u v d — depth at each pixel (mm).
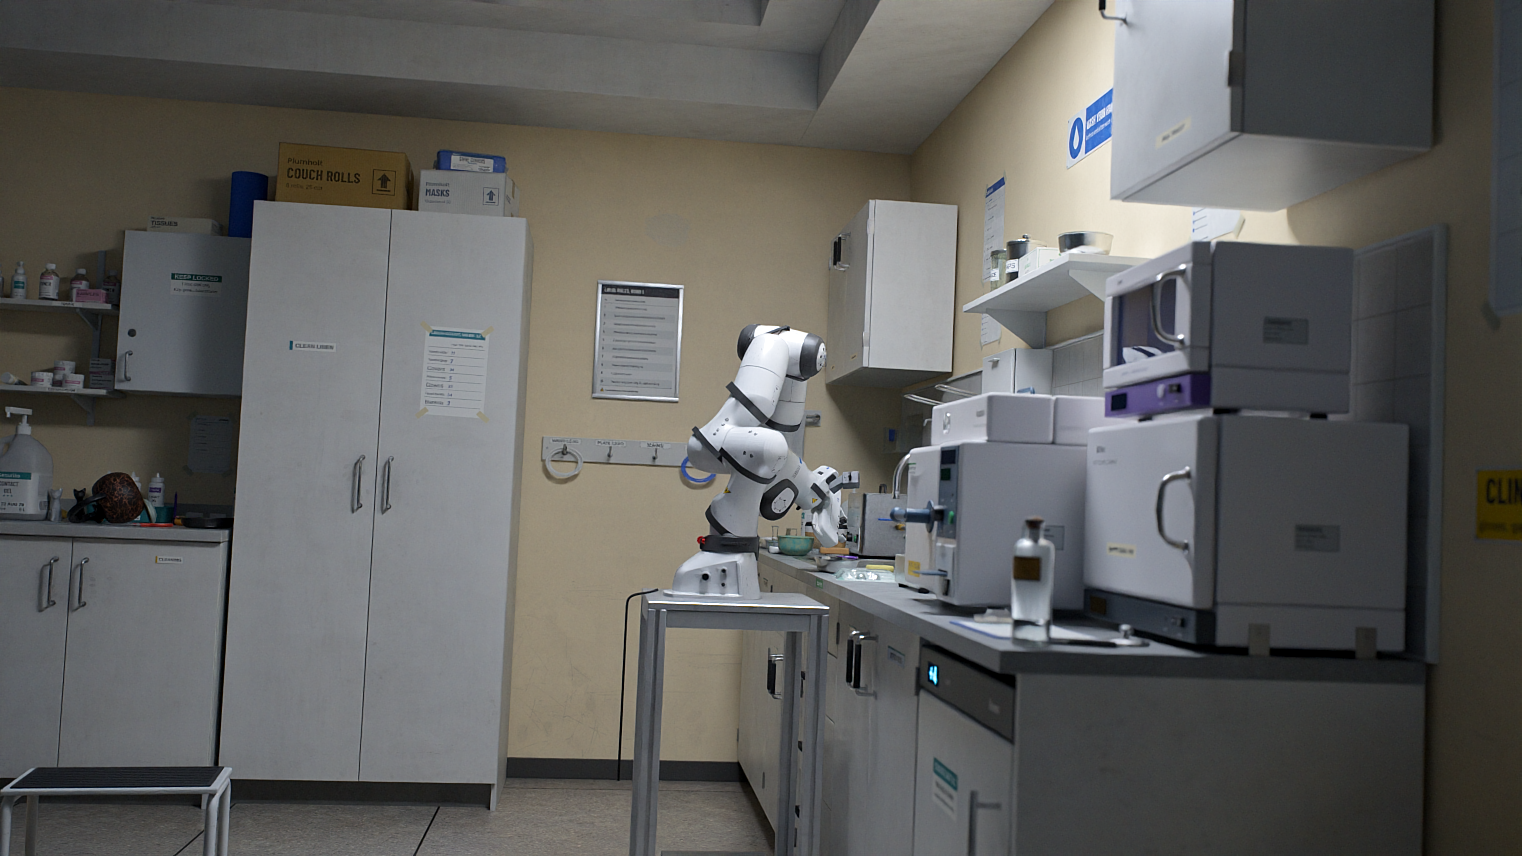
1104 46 3267
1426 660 1859
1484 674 1763
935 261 4512
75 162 4955
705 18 4513
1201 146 1961
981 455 2308
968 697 2036
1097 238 2985
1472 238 1832
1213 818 1817
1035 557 1837
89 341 4934
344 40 4601
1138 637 2054
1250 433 1863
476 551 4528
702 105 4787
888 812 2533
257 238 4485
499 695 4517
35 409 4902
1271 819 1827
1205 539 1850
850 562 3419
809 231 5279
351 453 4492
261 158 5037
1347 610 1870
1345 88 1897
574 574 5111
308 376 4486
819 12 4378
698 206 5230
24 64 4651
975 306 3560
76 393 4721
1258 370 1906
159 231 4812
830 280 5213
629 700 5116
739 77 4762
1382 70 1905
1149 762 1809
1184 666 1821
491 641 4521
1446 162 1898
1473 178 1836
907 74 4340
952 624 2137
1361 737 1847
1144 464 2035
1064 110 3537
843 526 4405
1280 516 1863
